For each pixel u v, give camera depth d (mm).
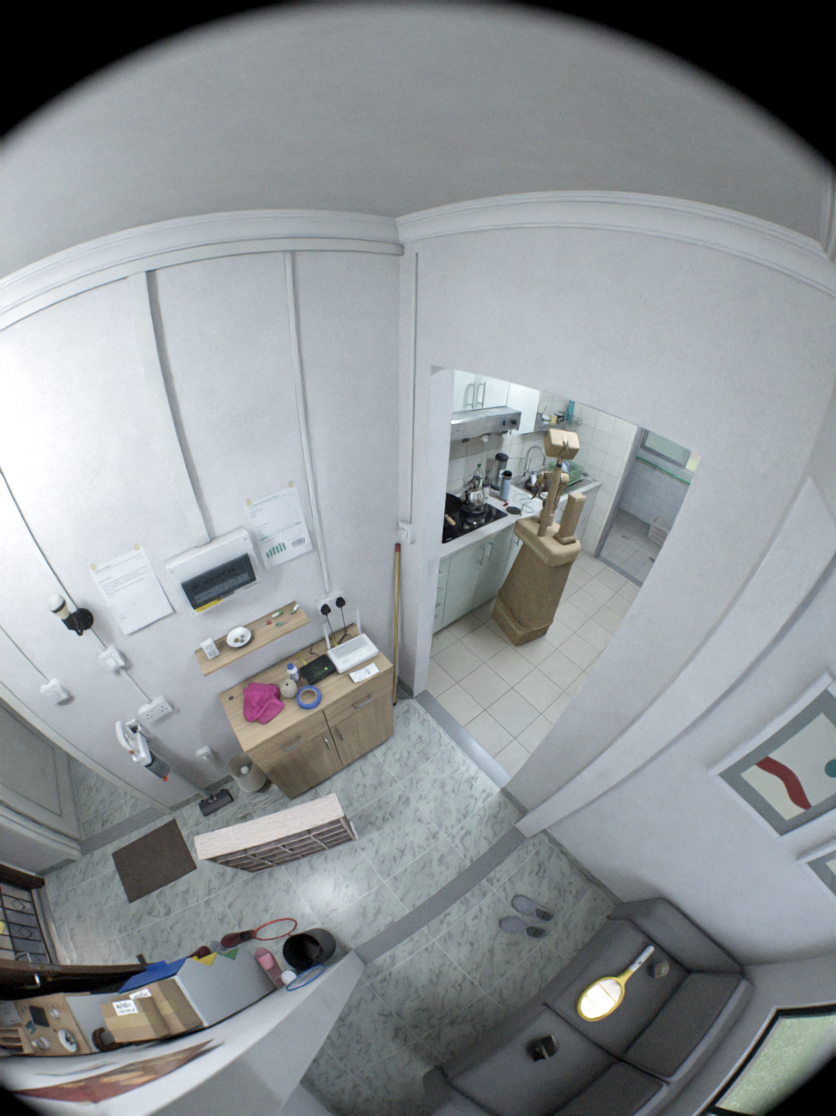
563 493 3022
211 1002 686
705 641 657
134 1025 382
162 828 1748
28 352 420
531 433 3064
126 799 1842
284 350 904
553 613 2687
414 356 1083
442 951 1374
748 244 201
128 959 1068
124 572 983
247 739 1420
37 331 404
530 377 812
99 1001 539
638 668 940
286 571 1448
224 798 1925
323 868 1710
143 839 1668
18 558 687
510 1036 781
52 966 465
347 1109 595
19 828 1040
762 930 591
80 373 565
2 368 387
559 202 408
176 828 1767
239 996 858
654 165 157
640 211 310
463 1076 634
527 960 1293
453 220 628
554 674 2688
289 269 721
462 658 2808
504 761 2200
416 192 491
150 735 1405
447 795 2048
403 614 2088
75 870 1379
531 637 2899
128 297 522
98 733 1204
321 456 1234
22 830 1056
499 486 2960
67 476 697
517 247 593
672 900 1062
